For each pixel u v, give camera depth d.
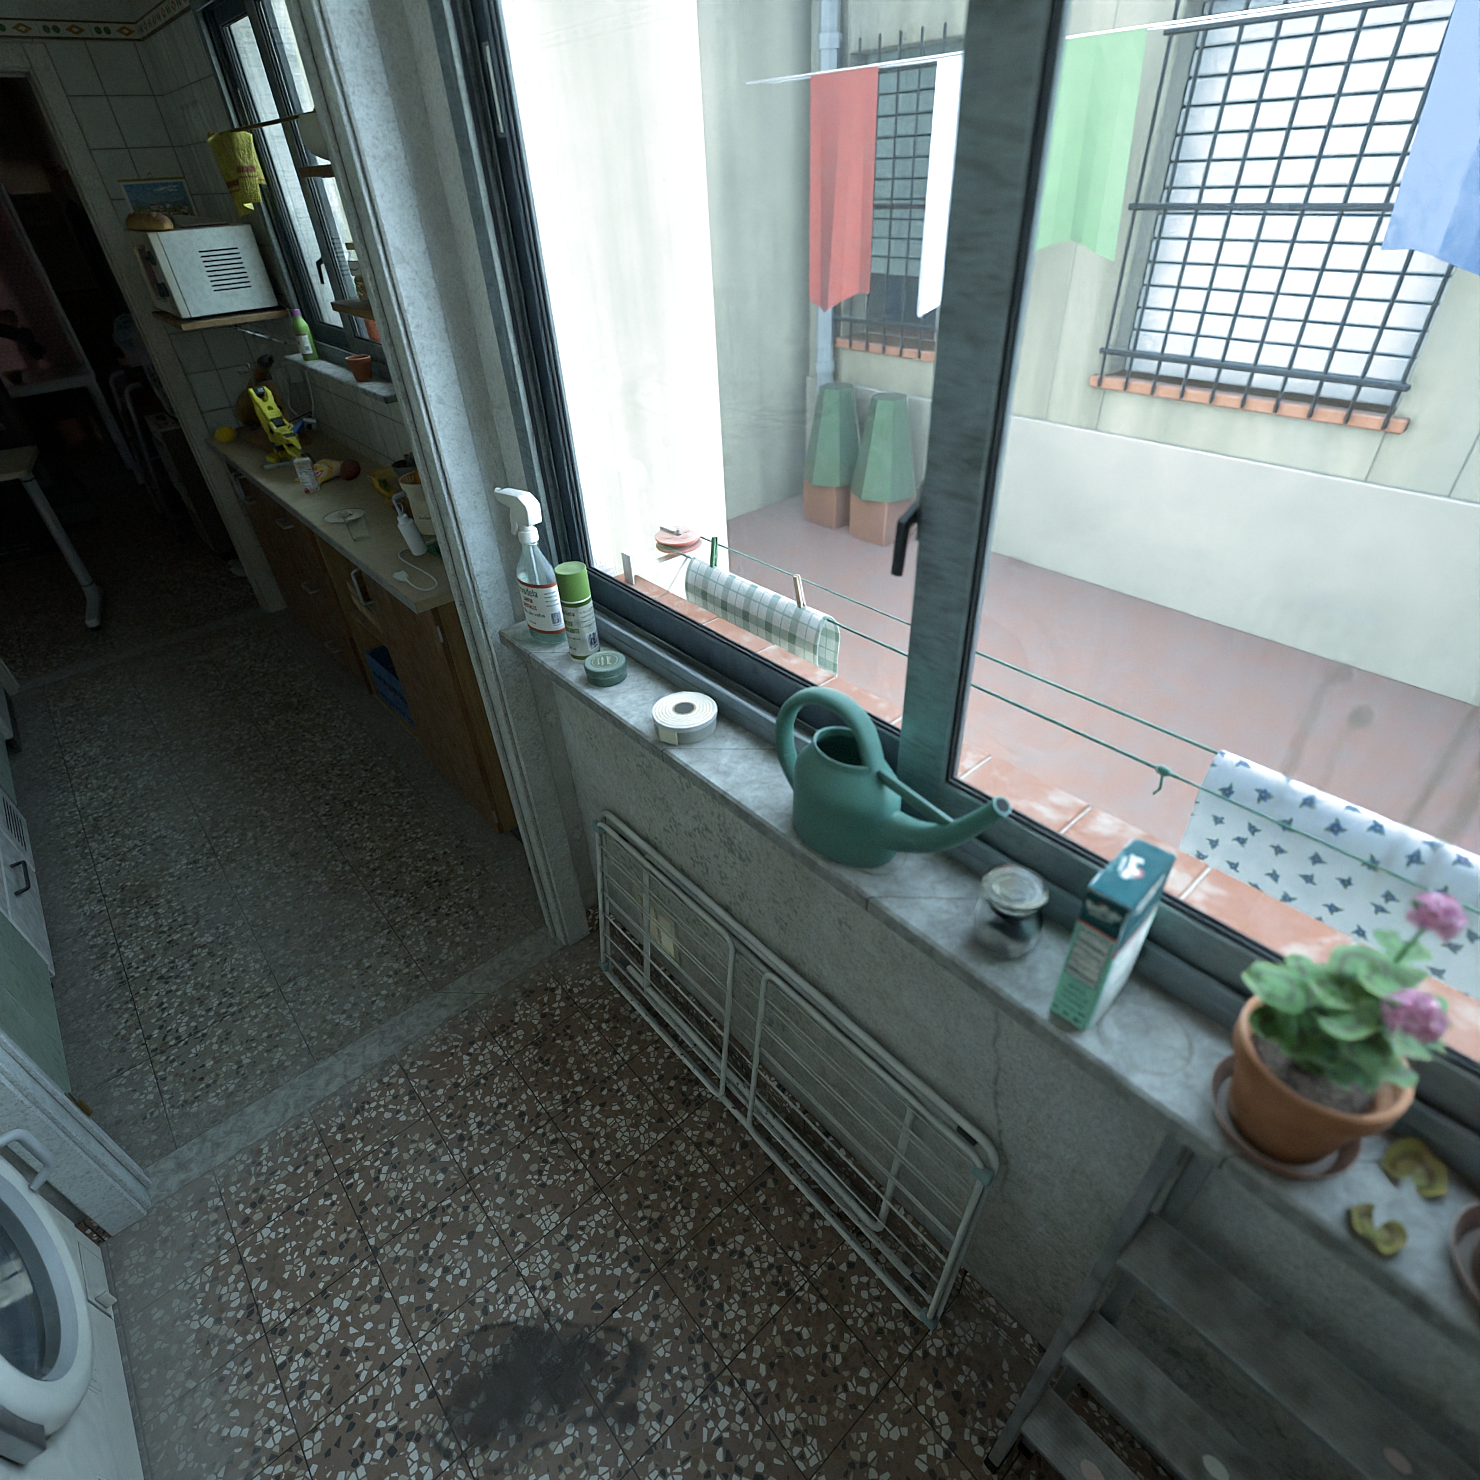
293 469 2.806
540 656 1.410
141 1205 1.635
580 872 2.074
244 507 3.655
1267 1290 0.883
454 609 1.973
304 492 2.593
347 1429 1.346
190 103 2.737
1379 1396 0.763
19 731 3.151
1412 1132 0.664
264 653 3.576
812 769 0.936
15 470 3.435
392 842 2.523
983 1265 1.367
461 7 1.041
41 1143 1.433
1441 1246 0.610
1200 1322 0.826
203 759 2.937
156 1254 1.581
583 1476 1.283
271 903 2.335
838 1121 1.576
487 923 2.234
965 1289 1.433
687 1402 1.353
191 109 2.756
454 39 1.039
